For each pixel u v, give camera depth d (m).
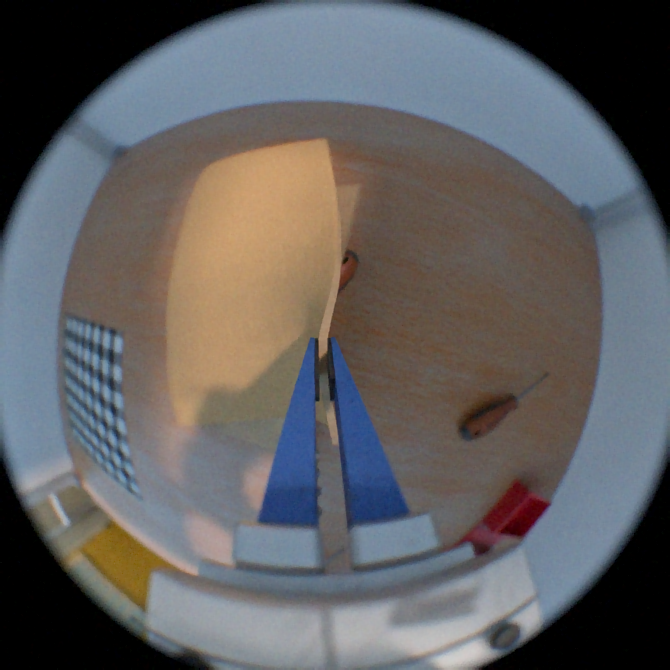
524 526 0.183
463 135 0.194
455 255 0.203
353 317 0.210
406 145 0.200
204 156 0.212
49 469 0.157
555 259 0.194
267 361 0.155
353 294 0.209
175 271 0.161
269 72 0.135
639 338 0.100
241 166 0.163
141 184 0.219
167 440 0.225
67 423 0.249
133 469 0.232
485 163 0.194
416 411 0.210
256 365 0.158
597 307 0.190
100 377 0.230
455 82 0.107
